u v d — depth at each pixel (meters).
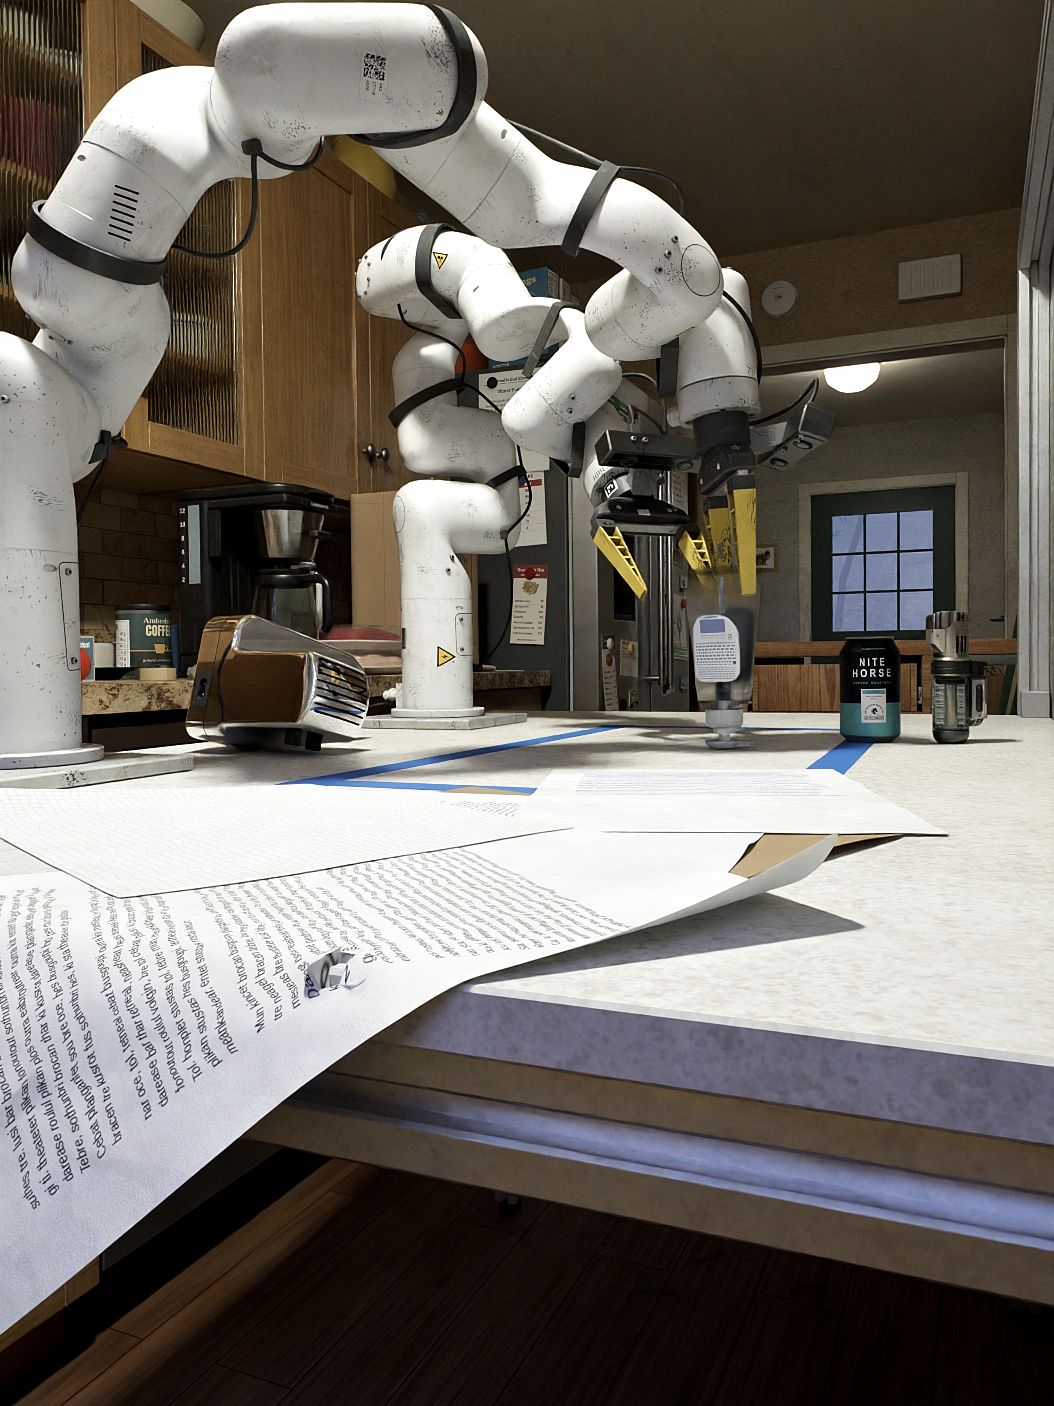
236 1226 1.745
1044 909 0.343
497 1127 0.285
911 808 0.577
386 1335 1.458
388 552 2.283
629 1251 1.659
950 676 1.003
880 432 6.612
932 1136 0.235
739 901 0.359
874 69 2.642
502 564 2.867
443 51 0.744
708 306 0.876
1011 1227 0.232
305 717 0.917
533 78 2.666
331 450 2.379
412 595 1.355
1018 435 1.444
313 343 2.316
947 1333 1.450
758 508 6.938
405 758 0.911
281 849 0.458
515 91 2.726
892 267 3.628
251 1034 0.273
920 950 0.297
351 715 0.959
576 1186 0.269
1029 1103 0.217
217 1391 1.349
